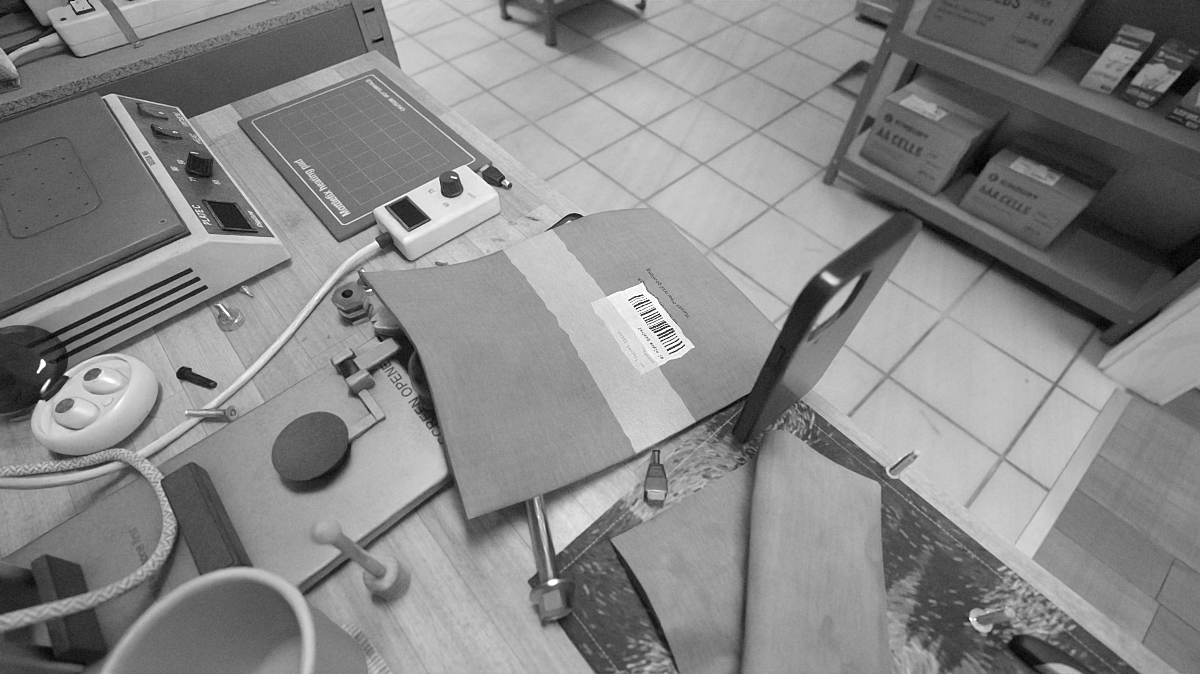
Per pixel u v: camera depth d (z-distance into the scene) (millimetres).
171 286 412
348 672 256
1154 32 1295
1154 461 1270
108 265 388
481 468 316
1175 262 1472
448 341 342
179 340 424
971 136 1485
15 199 418
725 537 327
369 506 330
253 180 538
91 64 585
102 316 392
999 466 1263
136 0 599
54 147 456
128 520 325
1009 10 1267
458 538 336
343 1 689
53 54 598
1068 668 283
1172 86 1267
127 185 428
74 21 572
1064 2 1192
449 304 388
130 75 595
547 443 345
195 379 396
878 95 1860
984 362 1432
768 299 1559
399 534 337
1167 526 1183
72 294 376
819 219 1755
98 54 598
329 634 241
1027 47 1282
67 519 343
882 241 250
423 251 472
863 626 291
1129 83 1290
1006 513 1199
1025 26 1263
